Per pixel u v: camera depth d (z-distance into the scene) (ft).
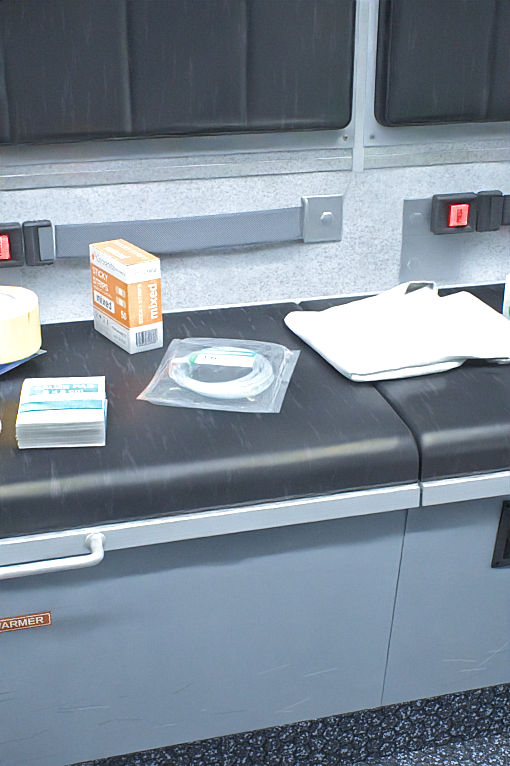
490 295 4.817
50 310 4.999
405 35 4.783
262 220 5.035
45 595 3.521
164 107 4.628
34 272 4.908
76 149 4.727
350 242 5.261
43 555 3.316
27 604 3.521
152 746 4.021
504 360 4.070
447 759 4.338
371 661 4.097
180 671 3.859
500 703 4.398
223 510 3.449
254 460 3.448
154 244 4.941
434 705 4.306
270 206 5.080
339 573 3.817
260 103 4.727
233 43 4.596
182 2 4.474
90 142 4.731
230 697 3.995
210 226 5.001
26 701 3.738
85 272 4.971
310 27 4.651
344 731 4.234
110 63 4.493
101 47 4.458
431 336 4.227
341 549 3.760
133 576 3.577
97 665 3.739
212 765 4.124
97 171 4.793
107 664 3.749
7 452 3.429
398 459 3.558
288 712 4.122
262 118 4.758
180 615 3.721
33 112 4.488
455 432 3.621
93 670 3.746
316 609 3.878
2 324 3.812
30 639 3.600
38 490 3.280
